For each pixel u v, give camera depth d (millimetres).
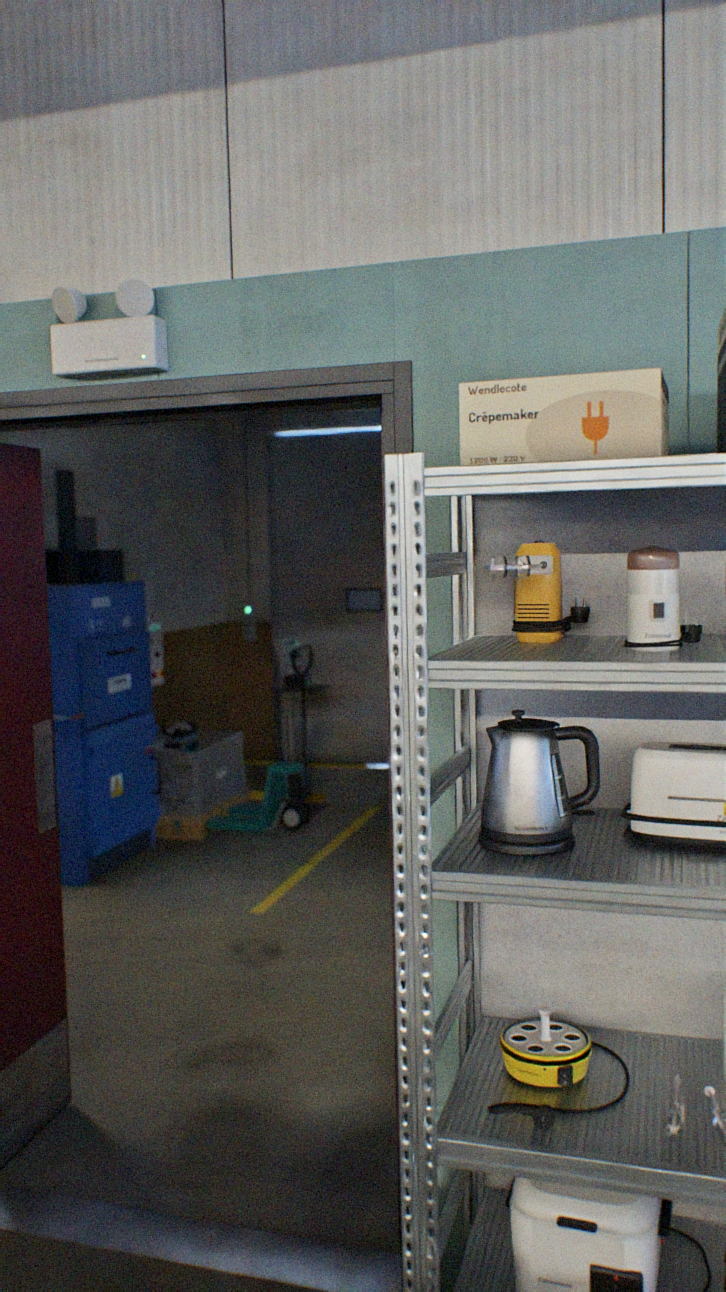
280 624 9035
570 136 2295
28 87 2662
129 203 2608
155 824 6558
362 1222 2870
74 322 2548
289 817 6885
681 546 2049
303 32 2446
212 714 9007
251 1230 2842
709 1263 2014
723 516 2022
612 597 2095
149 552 7938
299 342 2438
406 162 2402
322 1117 3407
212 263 2558
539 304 2275
